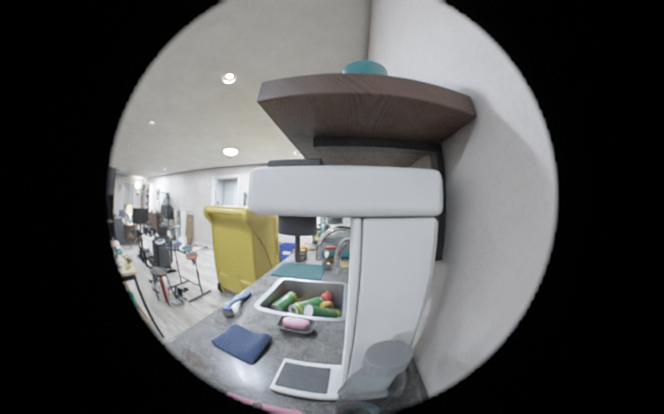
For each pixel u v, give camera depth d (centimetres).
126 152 145.6
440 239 23.0
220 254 195.8
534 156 5.4
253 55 85.2
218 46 62.4
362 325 17.6
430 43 17.5
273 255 221.3
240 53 78.9
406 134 22.5
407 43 27.0
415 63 27.1
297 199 18.6
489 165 12.9
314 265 122.0
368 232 18.3
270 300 70.9
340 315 72.9
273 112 17.5
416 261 17.7
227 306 47.0
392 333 17.1
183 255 303.1
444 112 14.8
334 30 69.6
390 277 17.8
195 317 113.2
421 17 14.6
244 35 61.5
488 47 5.2
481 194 14.7
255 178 19.2
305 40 78.5
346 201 18.2
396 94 14.0
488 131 12.0
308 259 138.6
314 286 91.5
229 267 191.8
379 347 10.7
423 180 17.7
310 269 113.0
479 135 13.9
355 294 18.0
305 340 40.6
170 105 106.4
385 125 20.5
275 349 33.6
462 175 18.9
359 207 18.1
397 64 39.0
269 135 247.4
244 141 262.7
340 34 73.3
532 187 6.2
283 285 90.5
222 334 32.1
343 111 17.8
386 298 17.6
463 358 7.6
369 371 8.3
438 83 20.7
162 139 178.9
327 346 38.1
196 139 220.3
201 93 112.2
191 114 143.4
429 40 17.3
